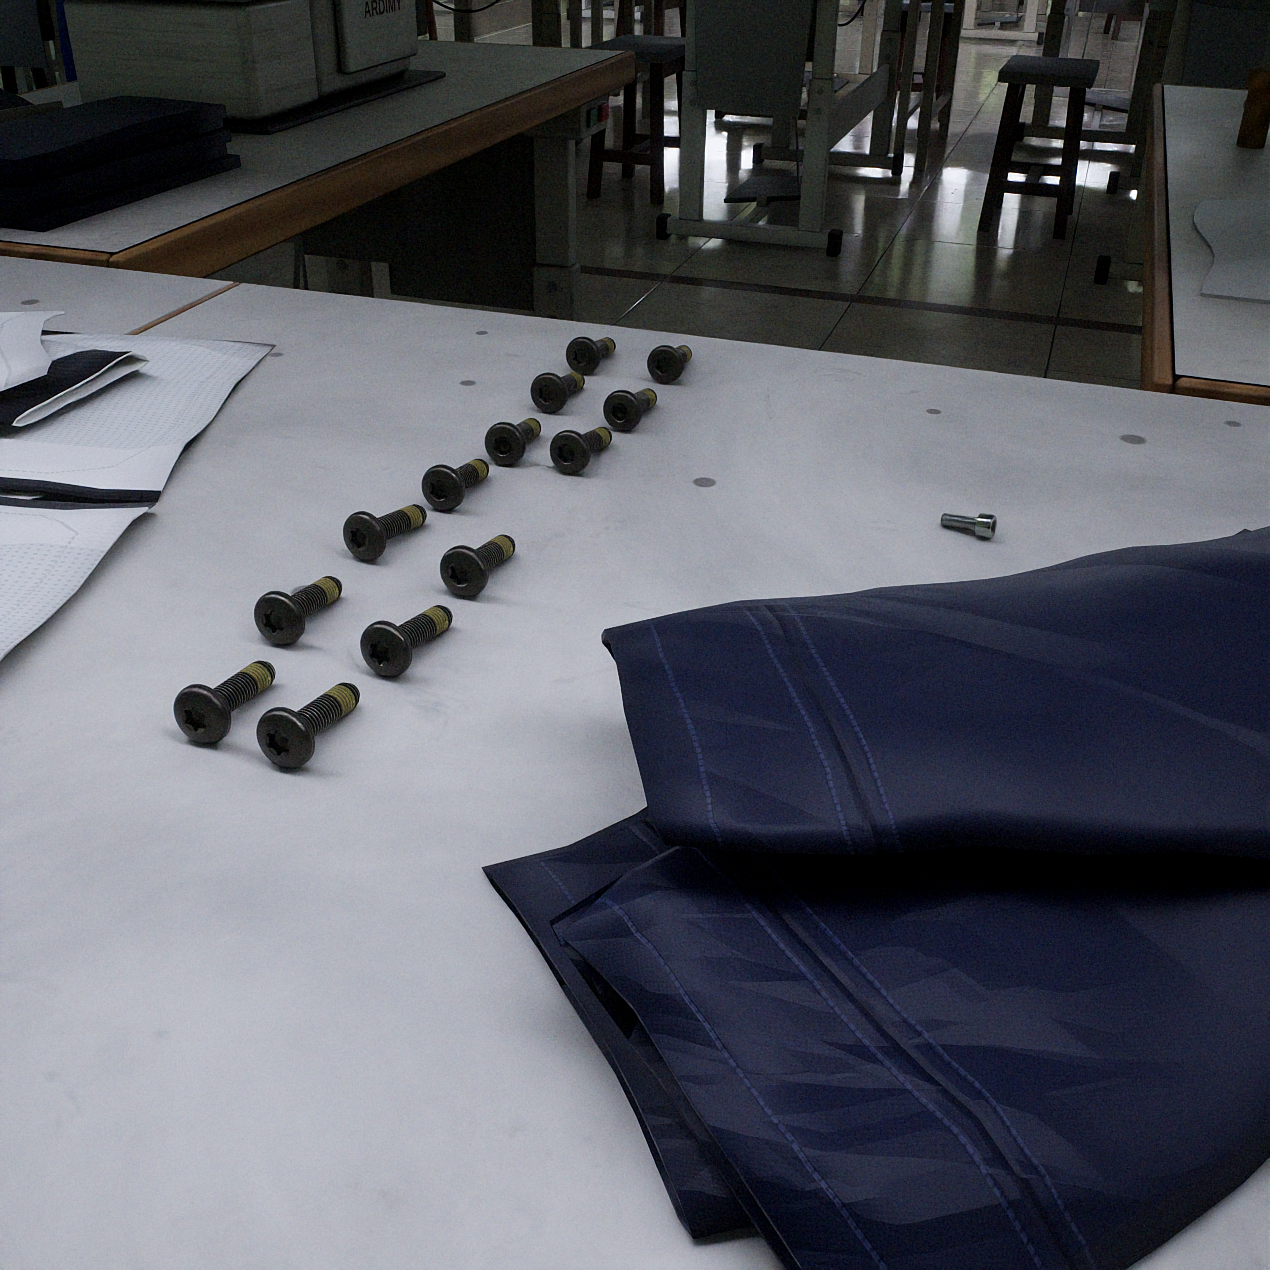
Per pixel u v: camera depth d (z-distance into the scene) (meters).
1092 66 3.759
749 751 0.318
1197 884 0.316
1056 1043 0.284
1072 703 0.328
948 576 0.514
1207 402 0.676
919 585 0.399
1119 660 0.339
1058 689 0.333
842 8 8.731
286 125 1.282
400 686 0.445
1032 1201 0.260
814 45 3.393
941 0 4.315
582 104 1.635
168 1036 0.315
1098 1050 0.285
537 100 1.498
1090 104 5.384
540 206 1.868
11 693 0.439
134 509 0.545
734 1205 0.272
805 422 0.647
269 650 0.464
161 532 0.541
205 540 0.535
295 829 0.381
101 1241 0.268
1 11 4.065
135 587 0.502
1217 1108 0.282
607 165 4.636
